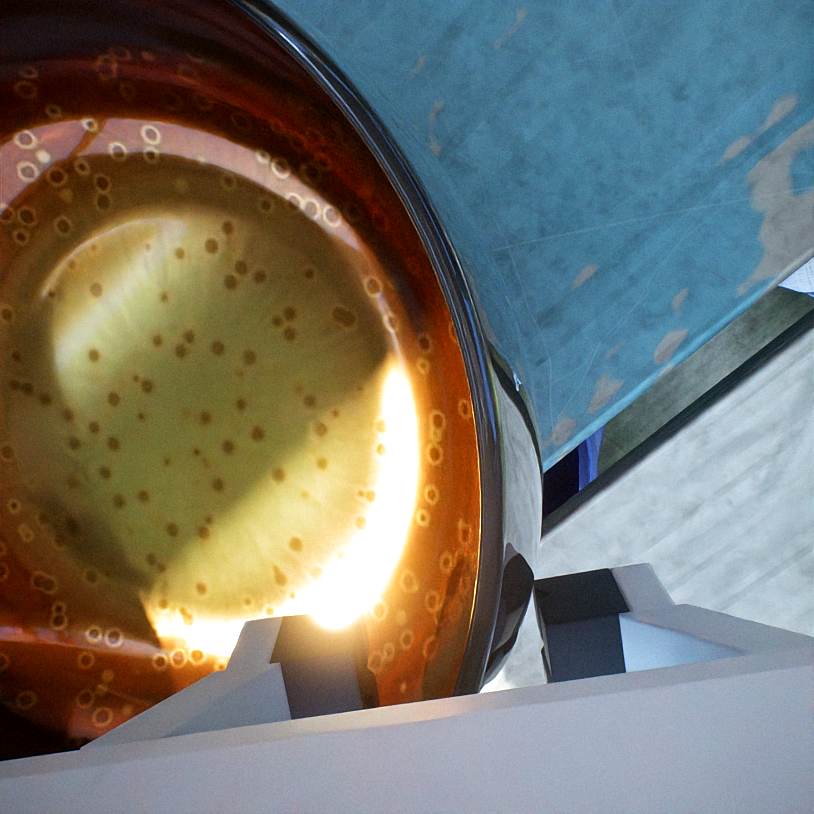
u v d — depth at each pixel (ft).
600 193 0.603
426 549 0.529
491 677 0.376
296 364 0.545
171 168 0.544
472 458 0.502
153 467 0.584
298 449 0.553
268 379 0.552
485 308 0.349
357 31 0.631
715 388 0.658
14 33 0.494
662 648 0.384
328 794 0.256
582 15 0.589
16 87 0.526
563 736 0.264
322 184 0.512
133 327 0.572
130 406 0.582
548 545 0.653
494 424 0.342
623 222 0.602
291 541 0.565
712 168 0.582
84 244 0.572
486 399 0.341
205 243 0.549
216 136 0.526
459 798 0.246
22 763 0.299
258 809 0.254
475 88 0.615
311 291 0.535
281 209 0.530
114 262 0.569
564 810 0.235
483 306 0.347
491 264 0.382
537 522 0.400
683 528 0.624
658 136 0.588
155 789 0.270
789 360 0.588
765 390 0.595
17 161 0.558
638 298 0.607
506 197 0.621
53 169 0.560
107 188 0.559
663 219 0.595
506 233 0.625
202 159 0.536
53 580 0.615
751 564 0.615
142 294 0.567
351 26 0.632
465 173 0.626
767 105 0.567
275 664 0.405
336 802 0.252
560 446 0.638
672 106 0.583
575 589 0.432
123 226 0.563
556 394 0.633
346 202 0.509
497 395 0.343
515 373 0.369
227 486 0.571
